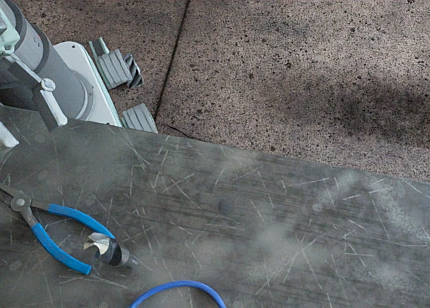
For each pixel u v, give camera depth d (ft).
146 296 2.056
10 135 1.656
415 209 2.193
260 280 2.092
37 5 6.062
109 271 2.115
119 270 2.116
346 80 5.663
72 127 2.353
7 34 1.718
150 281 2.098
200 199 2.220
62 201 2.226
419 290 2.074
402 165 5.294
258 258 2.124
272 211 2.196
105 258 1.717
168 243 2.152
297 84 5.654
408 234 2.155
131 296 2.078
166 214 2.198
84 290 2.090
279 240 2.150
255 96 5.606
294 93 5.613
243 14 6.001
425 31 5.877
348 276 2.095
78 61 4.278
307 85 5.647
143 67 5.756
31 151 2.312
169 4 6.061
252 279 2.094
